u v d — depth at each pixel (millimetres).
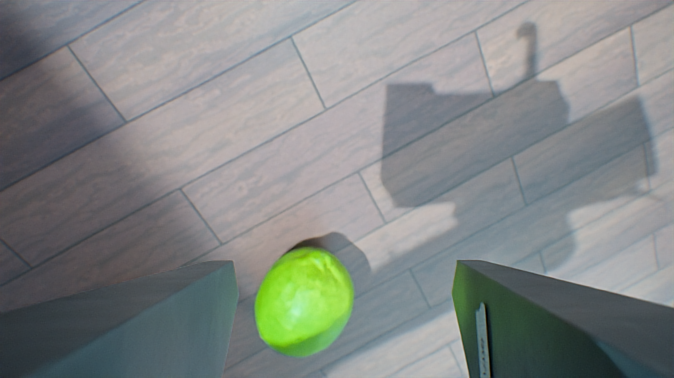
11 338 54
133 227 305
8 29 241
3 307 308
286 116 297
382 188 338
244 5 262
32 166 273
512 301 81
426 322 410
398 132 321
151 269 322
